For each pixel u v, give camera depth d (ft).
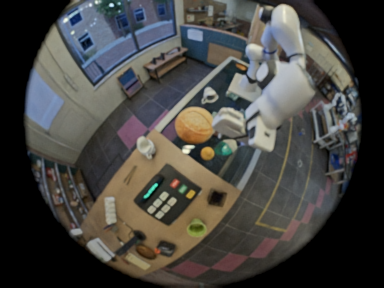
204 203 1.413
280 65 0.501
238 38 4.859
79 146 4.234
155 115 5.904
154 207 1.177
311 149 4.320
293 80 0.359
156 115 5.903
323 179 2.708
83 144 4.557
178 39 7.327
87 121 4.465
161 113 5.966
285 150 4.618
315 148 4.279
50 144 1.820
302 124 5.437
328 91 6.807
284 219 2.391
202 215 1.293
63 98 2.368
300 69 0.311
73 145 3.710
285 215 2.529
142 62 6.152
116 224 0.988
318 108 6.393
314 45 5.410
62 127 2.698
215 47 6.119
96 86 4.072
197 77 7.511
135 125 5.587
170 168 1.488
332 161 2.566
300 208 2.379
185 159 1.820
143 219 1.185
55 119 2.116
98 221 0.876
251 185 3.920
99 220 0.904
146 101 6.444
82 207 1.717
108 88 4.983
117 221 1.039
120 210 1.203
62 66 1.624
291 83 0.374
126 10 2.688
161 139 2.008
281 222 2.341
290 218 2.265
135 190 1.480
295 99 0.380
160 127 2.136
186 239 1.011
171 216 1.177
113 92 5.478
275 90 0.487
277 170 4.108
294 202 2.805
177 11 5.026
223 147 1.807
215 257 1.816
